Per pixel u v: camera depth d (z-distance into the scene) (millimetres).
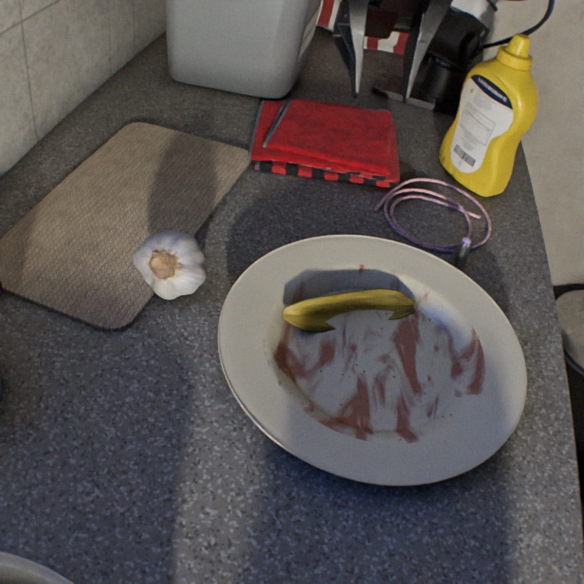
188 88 735
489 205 635
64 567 303
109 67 724
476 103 596
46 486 337
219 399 406
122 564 311
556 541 355
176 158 605
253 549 331
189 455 371
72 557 308
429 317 485
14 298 442
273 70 699
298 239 542
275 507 354
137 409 390
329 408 406
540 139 1053
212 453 375
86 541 317
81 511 330
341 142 649
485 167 619
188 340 440
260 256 518
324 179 618
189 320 454
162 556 319
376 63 888
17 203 526
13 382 387
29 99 559
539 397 446
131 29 751
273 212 566
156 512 339
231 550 329
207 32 675
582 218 1154
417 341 464
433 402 422
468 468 365
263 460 377
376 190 620
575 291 1233
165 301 464
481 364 439
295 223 559
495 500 375
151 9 794
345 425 393
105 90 707
